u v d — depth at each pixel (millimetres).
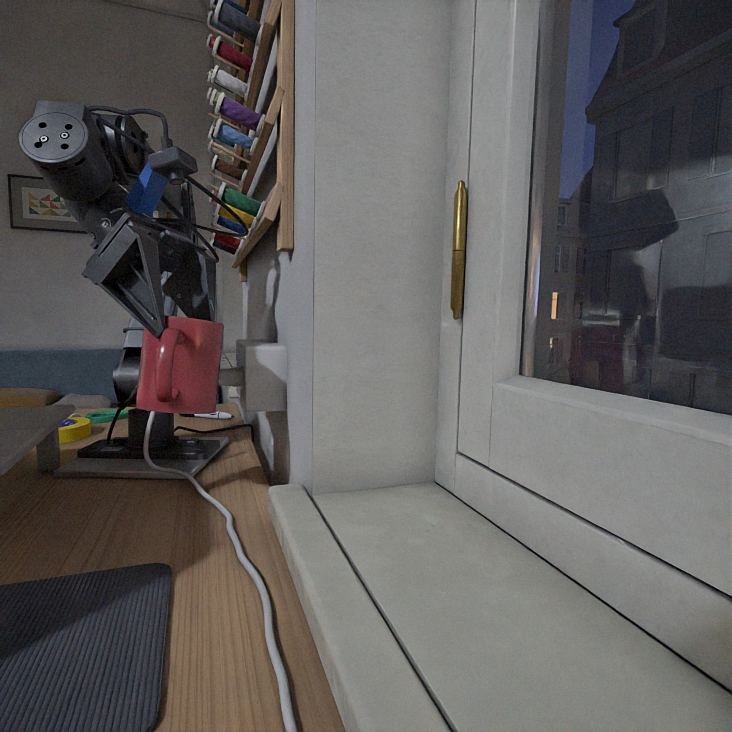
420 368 499
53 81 2662
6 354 2599
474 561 350
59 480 611
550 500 356
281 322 637
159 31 2810
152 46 2806
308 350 480
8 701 259
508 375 409
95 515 508
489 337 417
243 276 1075
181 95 2884
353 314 468
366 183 458
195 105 2916
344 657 249
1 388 2467
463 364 459
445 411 494
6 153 2625
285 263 601
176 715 257
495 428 411
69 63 2678
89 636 312
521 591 313
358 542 376
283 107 524
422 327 495
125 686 271
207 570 404
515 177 392
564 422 333
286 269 594
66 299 2794
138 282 465
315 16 432
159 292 459
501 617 285
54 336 2794
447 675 238
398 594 307
